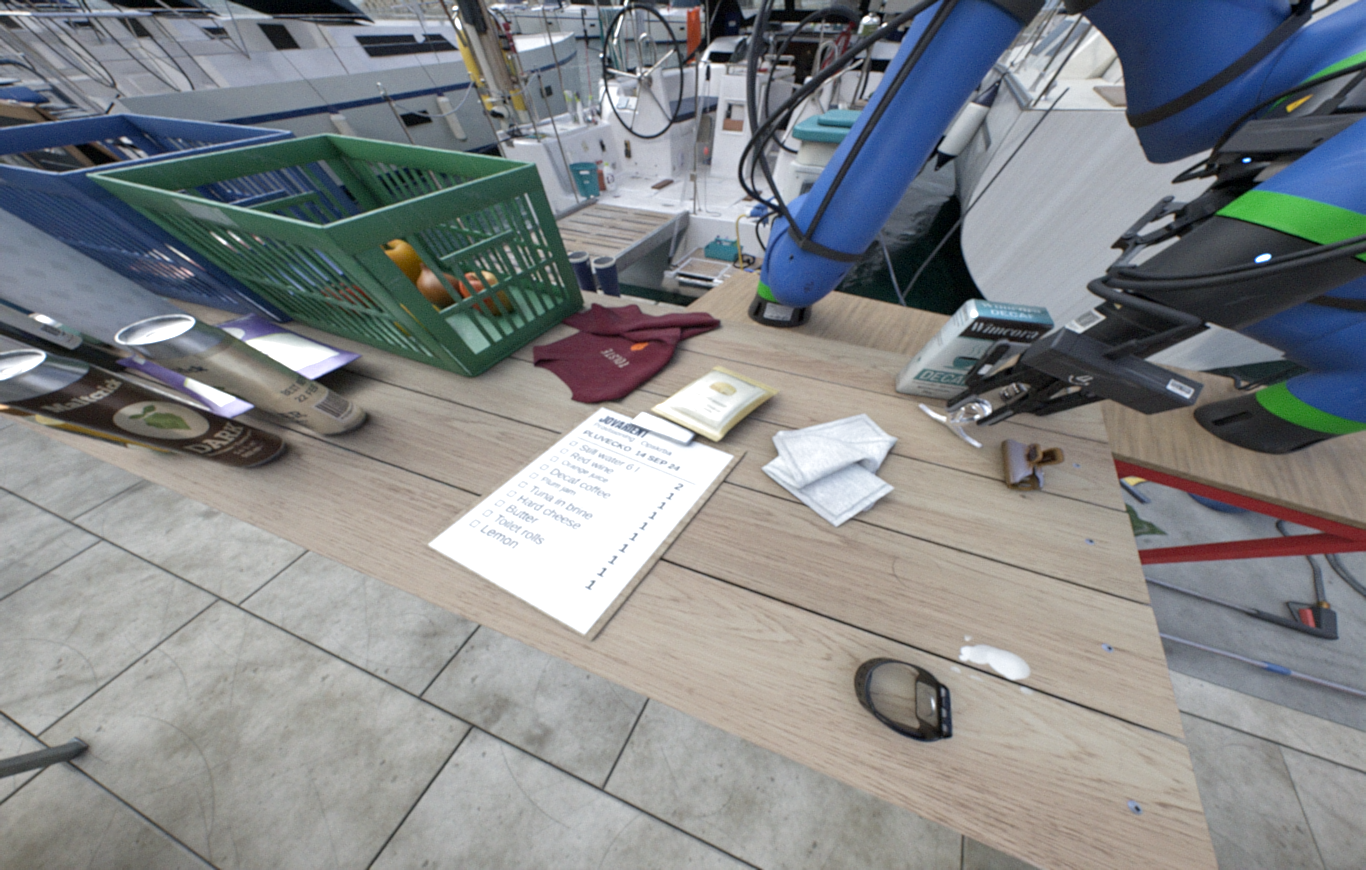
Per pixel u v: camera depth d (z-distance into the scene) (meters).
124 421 0.285
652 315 0.577
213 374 0.295
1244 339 2.352
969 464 0.396
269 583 1.073
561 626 0.288
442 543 0.327
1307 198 0.183
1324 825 0.780
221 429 0.337
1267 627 1.026
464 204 0.354
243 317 0.488
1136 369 0.247
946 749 0.243
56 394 0.252
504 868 0.726
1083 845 0.216
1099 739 0.248
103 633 0.985
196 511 1.220
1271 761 0.845
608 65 3.147
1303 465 0.528
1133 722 0.256
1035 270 2.388
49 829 0.753
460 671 0.939
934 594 0.308
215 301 0.544
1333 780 0.826
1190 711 0.904
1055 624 0.294
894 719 0.253
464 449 0.401
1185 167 1.767
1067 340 0.251
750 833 0.761
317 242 0.298
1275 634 1.014
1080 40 1.568
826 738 0.246
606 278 1.748
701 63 3.899
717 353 0.516
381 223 0.307
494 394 0.457
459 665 0.948
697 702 0.258
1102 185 1.919
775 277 0.511
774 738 0.246
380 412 0.435
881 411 0.446
